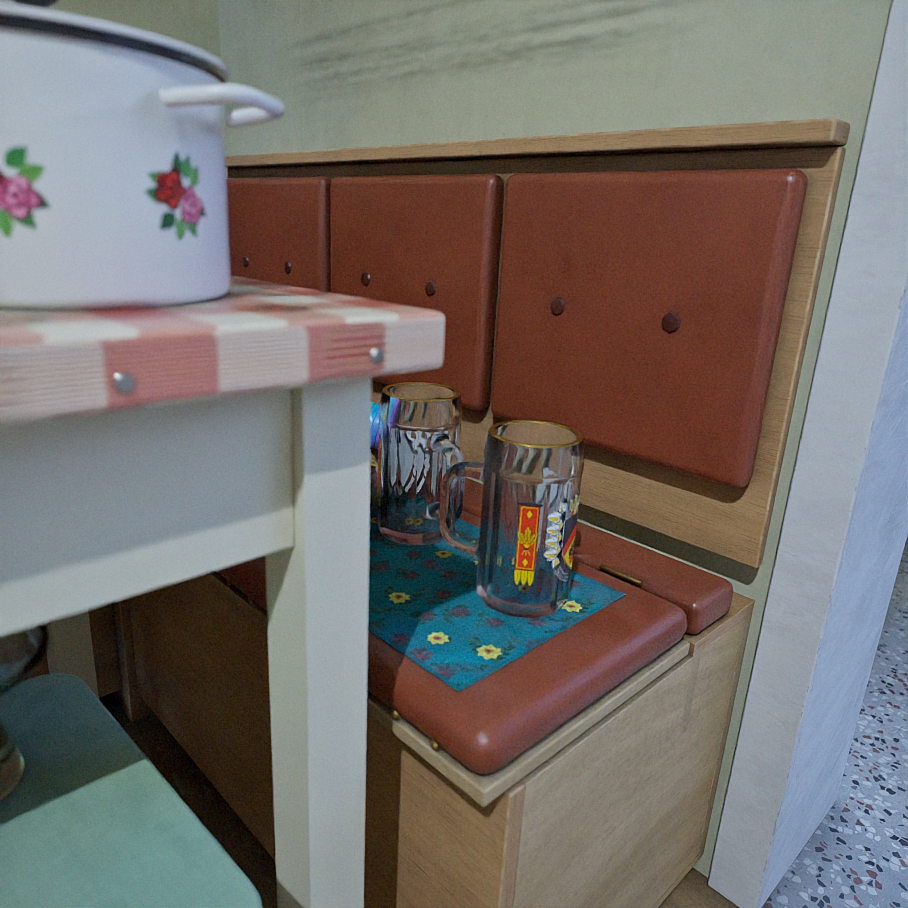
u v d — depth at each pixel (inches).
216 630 33.42
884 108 24.38
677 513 31.92
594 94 32.72
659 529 32.74
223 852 15.71
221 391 12.08
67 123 11.66
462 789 20.02
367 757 25.44
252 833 37.18
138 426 12.82
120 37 11.75
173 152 13.07
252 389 12.50
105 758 18.18
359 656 17.78
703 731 30.29
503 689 21.15
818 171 25.35
